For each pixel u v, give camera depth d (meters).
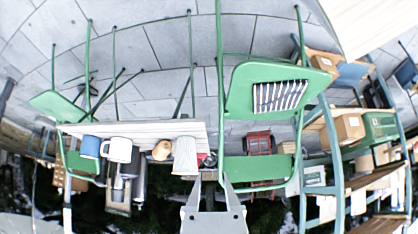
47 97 0.462
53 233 1.586
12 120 1.836
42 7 0.361
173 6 0.585
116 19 0.607
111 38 0.720
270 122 1.944
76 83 1.075
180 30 0.726
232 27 0.701
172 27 0.705
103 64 0.917
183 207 0.184
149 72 0.978
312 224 0.575
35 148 3.654
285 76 0.398
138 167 0.572
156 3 0.560
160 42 0.799
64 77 0.969
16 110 1.425
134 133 0.441
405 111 1.244
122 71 0.957
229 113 0.646
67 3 0.420
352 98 1.211
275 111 0.619
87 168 0.728
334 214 0.563
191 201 0.200
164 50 0.861
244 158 0.688
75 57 0.795
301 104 0.549
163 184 5.845
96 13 0.540
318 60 0.614
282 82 0.421
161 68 1.020
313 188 0.554
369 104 0.949
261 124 2.013
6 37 0.355
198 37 0.775
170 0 0.552
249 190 0.627
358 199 0.363
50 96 0.458
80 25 0.577
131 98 1.386
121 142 0.471
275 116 0.667
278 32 0.691
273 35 0.717
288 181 0.627
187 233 0.134
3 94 0.666
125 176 0.529
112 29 0.662
